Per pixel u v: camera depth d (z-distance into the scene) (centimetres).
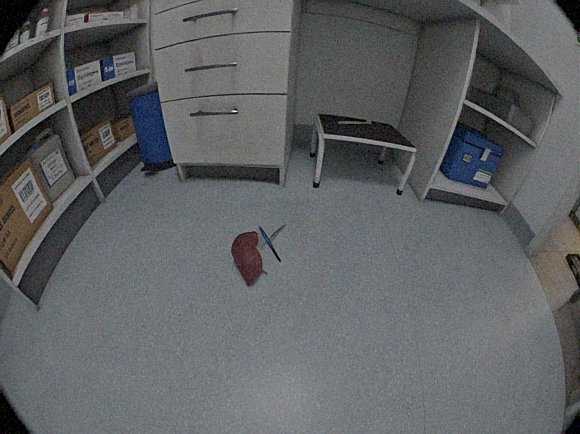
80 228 56.6
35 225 32.3
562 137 32.2
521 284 50.3
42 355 17.9
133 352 32.8
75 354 25.4
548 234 48.9
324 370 36.8
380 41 71.6
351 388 33.7
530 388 19.4
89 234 55.5
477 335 39.4
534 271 54.5
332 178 89.6
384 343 41.1
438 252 62.3
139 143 78.5
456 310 46.2
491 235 70.9
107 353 30.1
